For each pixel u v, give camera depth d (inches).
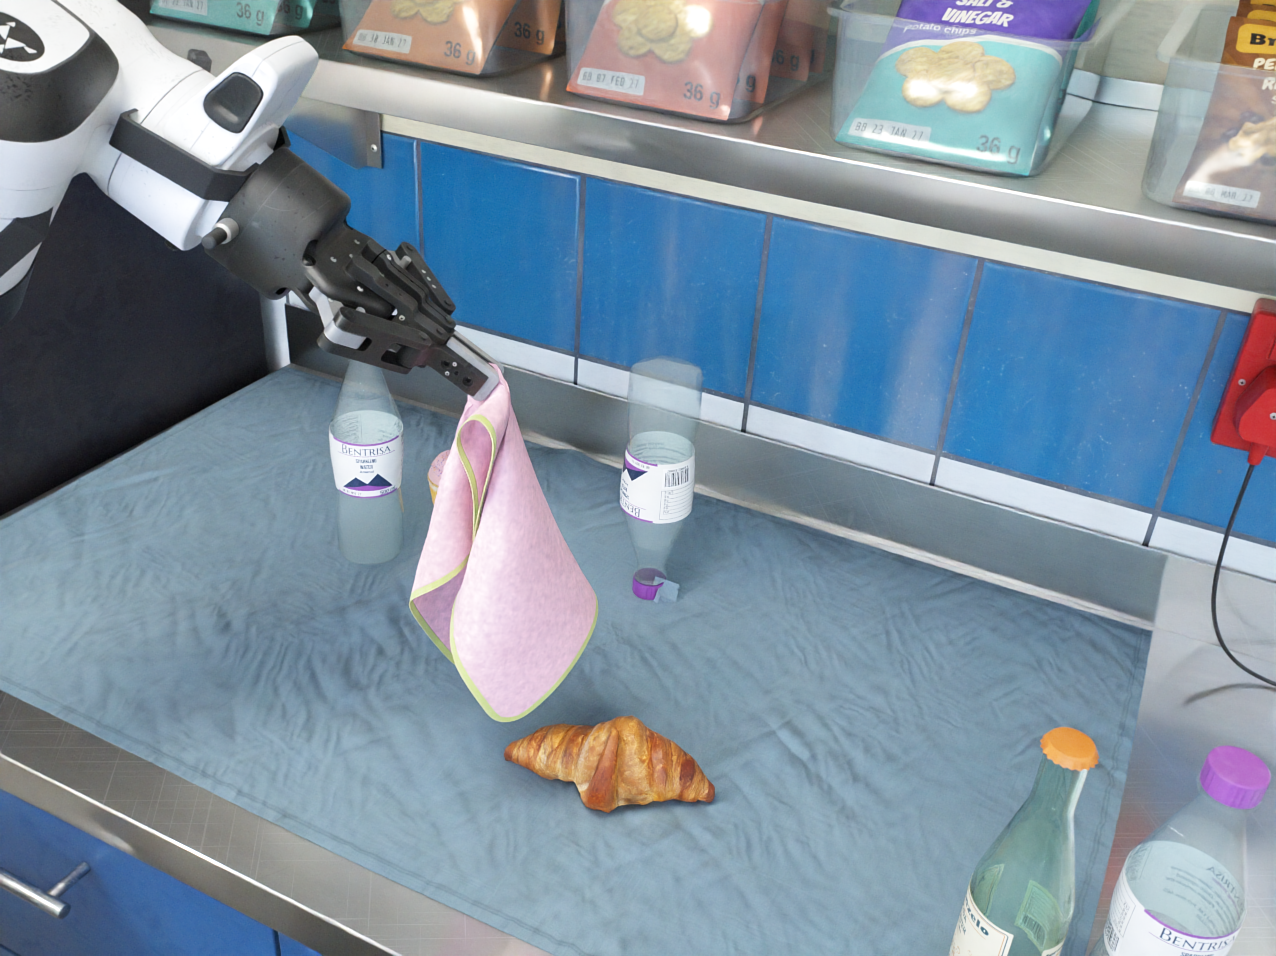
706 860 33.24
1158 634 43.83
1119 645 43.03
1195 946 25.85
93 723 36.30
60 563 43.15
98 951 38.71
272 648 39.84
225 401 54.55
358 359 25.69
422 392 55.44
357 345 25.39
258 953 33.91
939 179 28.95
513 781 35.34
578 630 31.61
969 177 29.06
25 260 24.04
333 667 39.21
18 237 22.87
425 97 34.47
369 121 50.12
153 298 50.43
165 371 52.21
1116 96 37.04
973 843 34.43
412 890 31.76
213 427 52.41
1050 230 28.31
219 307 54.11
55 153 21.97
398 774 35.28
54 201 23.22
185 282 51.82
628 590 43.96
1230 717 40.06
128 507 46.55
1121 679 41.36
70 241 45.88
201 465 49.60
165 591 42.13
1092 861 34.15
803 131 31.89
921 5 31.17
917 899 32.56
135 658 38.97
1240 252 26.70
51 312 46.00
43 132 21.54
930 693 40.04
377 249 27.03
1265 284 26.76
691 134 31.30
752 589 44.53
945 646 42.31
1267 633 42.40
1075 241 28.16
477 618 29.18
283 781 34.76
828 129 32.25
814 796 35.61
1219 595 42.57
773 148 30.47
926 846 34.21
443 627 31.72
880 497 46.99
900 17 31.41
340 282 25.67
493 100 33.51
